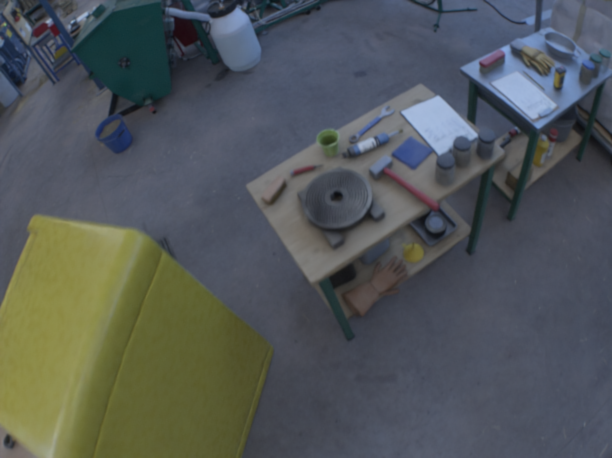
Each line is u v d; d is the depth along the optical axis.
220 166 3.061
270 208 1.648
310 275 1.466
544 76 1.704
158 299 1.292
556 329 1.924
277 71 3.488
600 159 2.324
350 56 3.374
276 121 3.158
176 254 2.762
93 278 1.145
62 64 4.755
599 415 1.595
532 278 2.103
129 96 3.485
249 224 2.736
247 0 3.517
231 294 2.515
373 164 1.636
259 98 3.351
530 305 2.035
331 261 1.473
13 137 4.505
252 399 2.063
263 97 3.345
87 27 2.936
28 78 5.552
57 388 0.989
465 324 2.091
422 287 2.253
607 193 2.193
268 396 2.157
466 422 1.839
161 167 3.228
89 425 0.996
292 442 2.003
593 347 1.796
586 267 2.027
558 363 1.832
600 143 2.383
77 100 4.307
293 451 1.977
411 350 2.100
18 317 1.165
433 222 2.141
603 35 1.688
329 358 2.186
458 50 3.147
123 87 3.379
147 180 3.197
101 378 1.055
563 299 1.989
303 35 3.706
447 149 1.585
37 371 1.036
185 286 1.429
